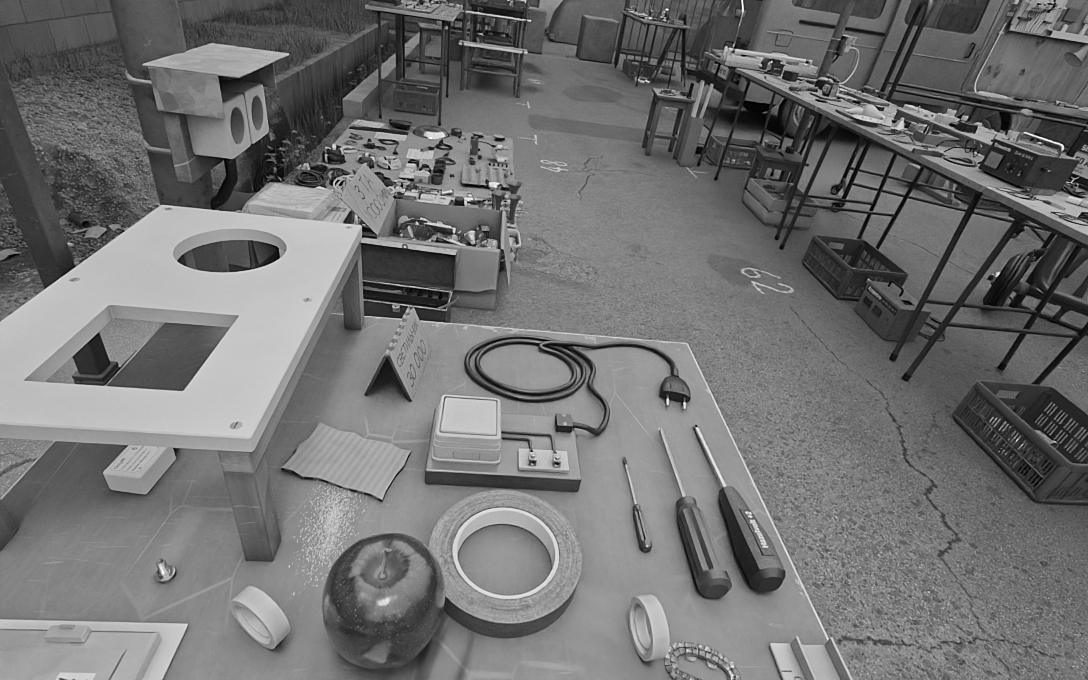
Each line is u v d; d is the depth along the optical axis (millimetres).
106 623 370
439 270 2054
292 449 516
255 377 398
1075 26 4000
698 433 601
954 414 2011
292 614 393
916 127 2518
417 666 375
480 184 3336
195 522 442
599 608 426
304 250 564
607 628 414
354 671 368
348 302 663
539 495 510
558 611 407
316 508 467
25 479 453
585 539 477
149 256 515
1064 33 3986
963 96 3712
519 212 3125
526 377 652
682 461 571
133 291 466
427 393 605
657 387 669
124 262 501
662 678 390
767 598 453
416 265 2045
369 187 2185
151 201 2425
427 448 539
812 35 5265
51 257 483
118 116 2625
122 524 432
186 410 364
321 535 447
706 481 552
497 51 5743
